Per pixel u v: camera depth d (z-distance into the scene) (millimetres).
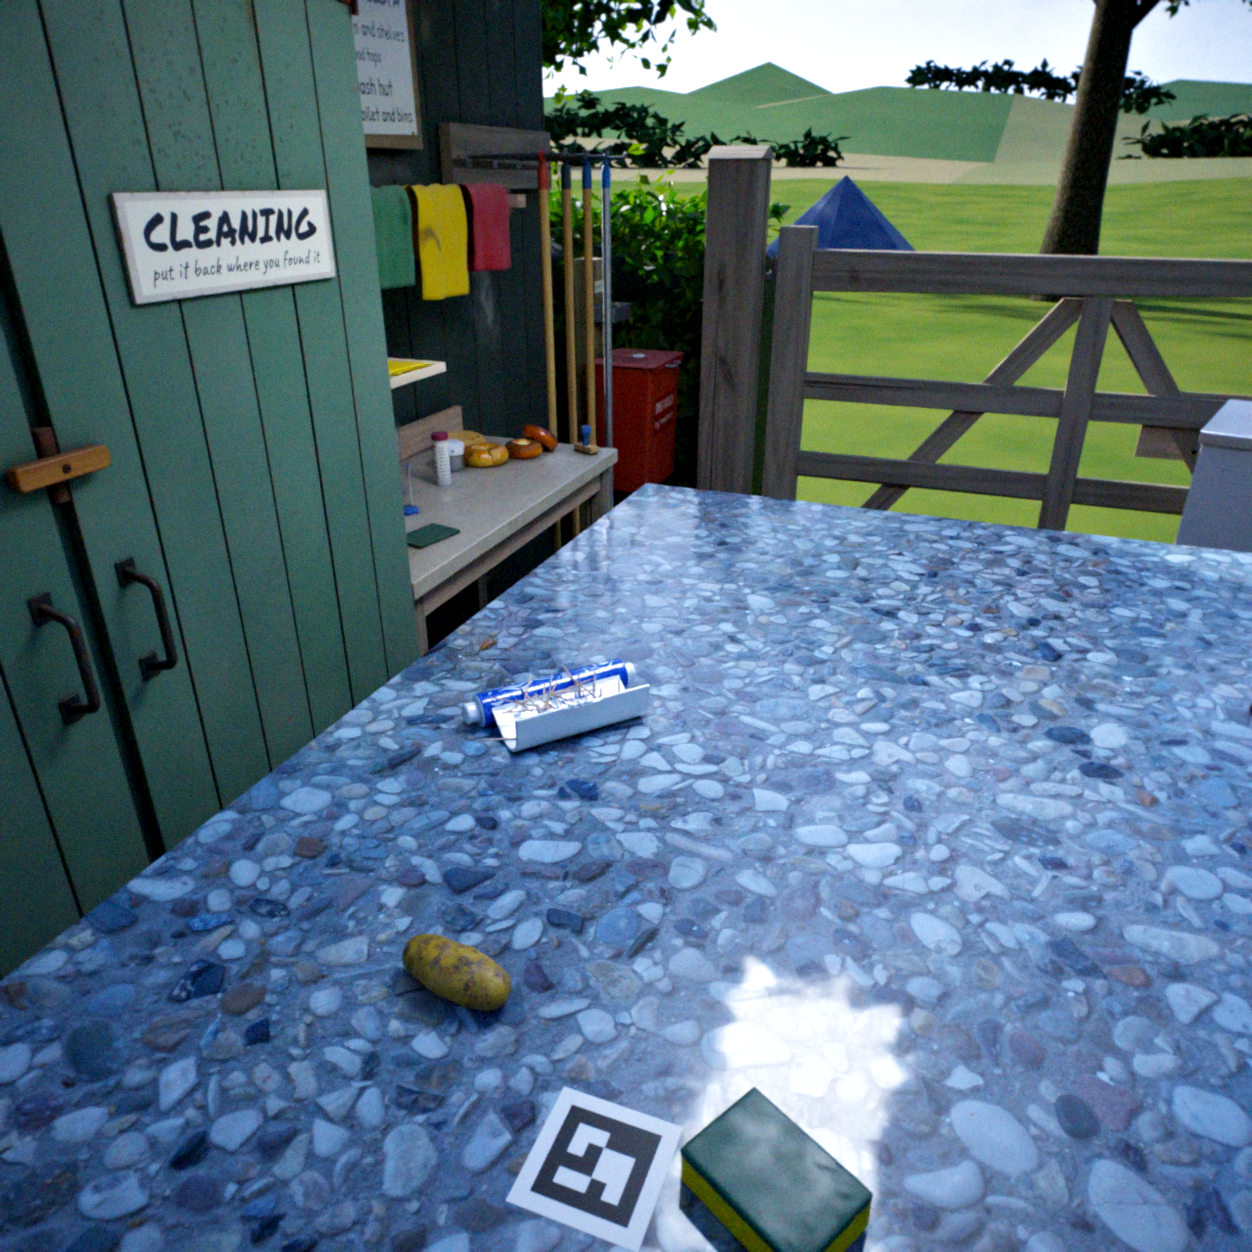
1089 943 804
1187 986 762
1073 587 1508
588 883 870
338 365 1239
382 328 1316
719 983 763
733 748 1078
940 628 1368
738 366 3012
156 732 1047
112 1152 629
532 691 1124
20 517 856
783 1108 660
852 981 765
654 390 2940
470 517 1799
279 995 750
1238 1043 712
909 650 1304
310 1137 639
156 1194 603
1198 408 2705
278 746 1248
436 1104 662
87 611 958
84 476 911
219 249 1014
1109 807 979
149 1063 692
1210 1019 732
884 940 806
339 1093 670
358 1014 733
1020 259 2690
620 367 3210
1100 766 1047
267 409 1131
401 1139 638
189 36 944
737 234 2850
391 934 811
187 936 808
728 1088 675
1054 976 771
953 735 1105
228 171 1018
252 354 1094
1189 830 945
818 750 1075
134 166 909
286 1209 594
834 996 751
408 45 1953
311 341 1183
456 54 2189
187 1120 650
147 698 1028
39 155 820
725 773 1032
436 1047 705
